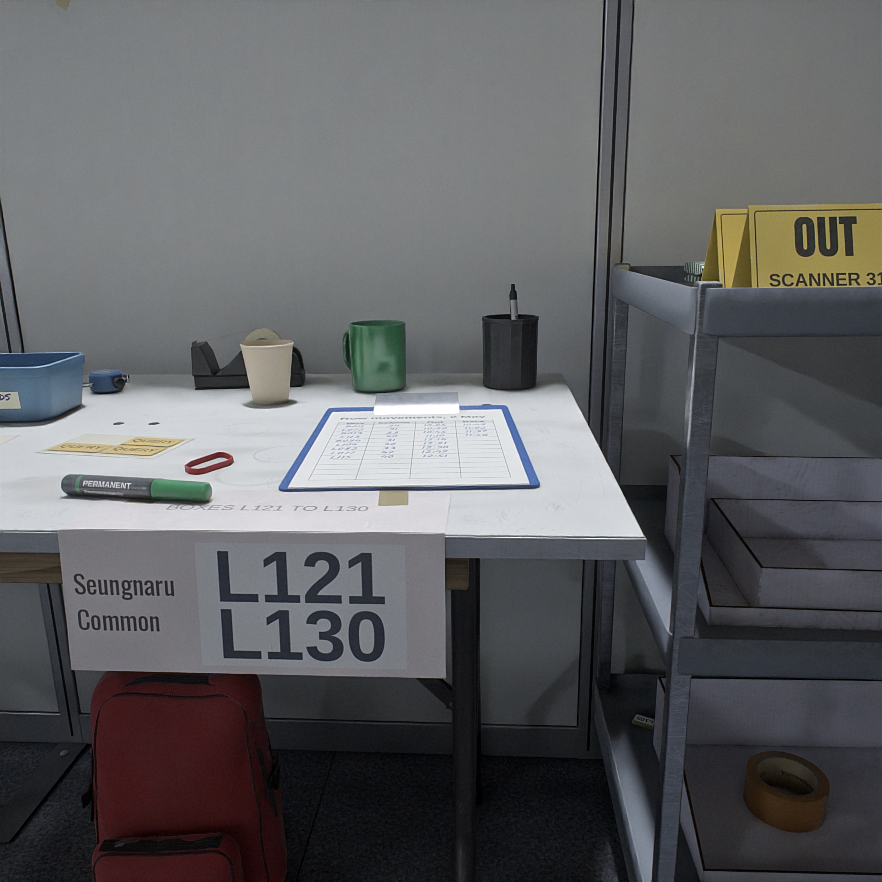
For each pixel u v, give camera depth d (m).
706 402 0.716
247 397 1.068
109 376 1.102
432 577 0.573
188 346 1.310
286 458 0.769
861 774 1.120
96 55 1.197
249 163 1.225
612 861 1.229
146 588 0.590
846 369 1.249
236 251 1.263
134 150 1.231
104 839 1.034
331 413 0.950
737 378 1.264
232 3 1.165
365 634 0.585
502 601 1.397
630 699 1.316
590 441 0.816
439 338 1.279
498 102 1.178
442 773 1.436
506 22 1.148
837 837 1.005
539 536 0.565
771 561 0.998
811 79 1.142
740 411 1.278
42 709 1.523
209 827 1.074
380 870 1.219
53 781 1.423
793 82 1.144
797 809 1.004
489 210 1.220
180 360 1.317
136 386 1.161
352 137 1.205
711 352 0.703
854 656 0.771
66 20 1.187
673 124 1.170
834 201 1.184
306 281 1.268
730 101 1.157
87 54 1.198
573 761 1.464
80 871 1.225
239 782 1.075
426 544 0.569
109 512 0.622
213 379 1.125
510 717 1.460
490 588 1.392
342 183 1.224
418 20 1.155
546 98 1.172
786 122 1.159
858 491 1.066
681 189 1.194
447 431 0.847
